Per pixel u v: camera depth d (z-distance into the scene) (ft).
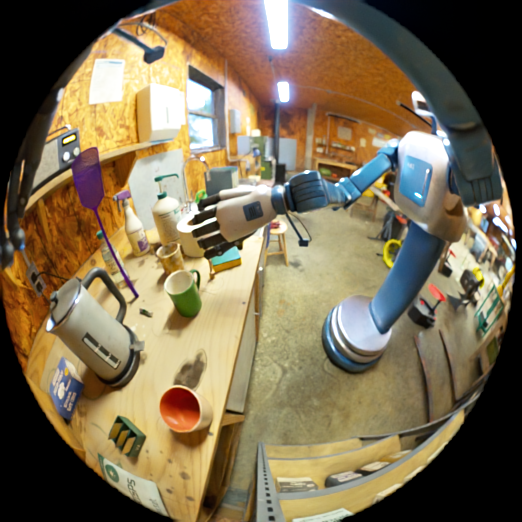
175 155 3.223
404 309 2.315
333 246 7.321
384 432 1.447
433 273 5.382
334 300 4.911
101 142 1.237
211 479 0.674
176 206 1.935
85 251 1.394
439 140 0.680
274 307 4.823
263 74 5.653
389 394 2.232
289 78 5.961
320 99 8.942
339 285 5.408
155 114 1.798
